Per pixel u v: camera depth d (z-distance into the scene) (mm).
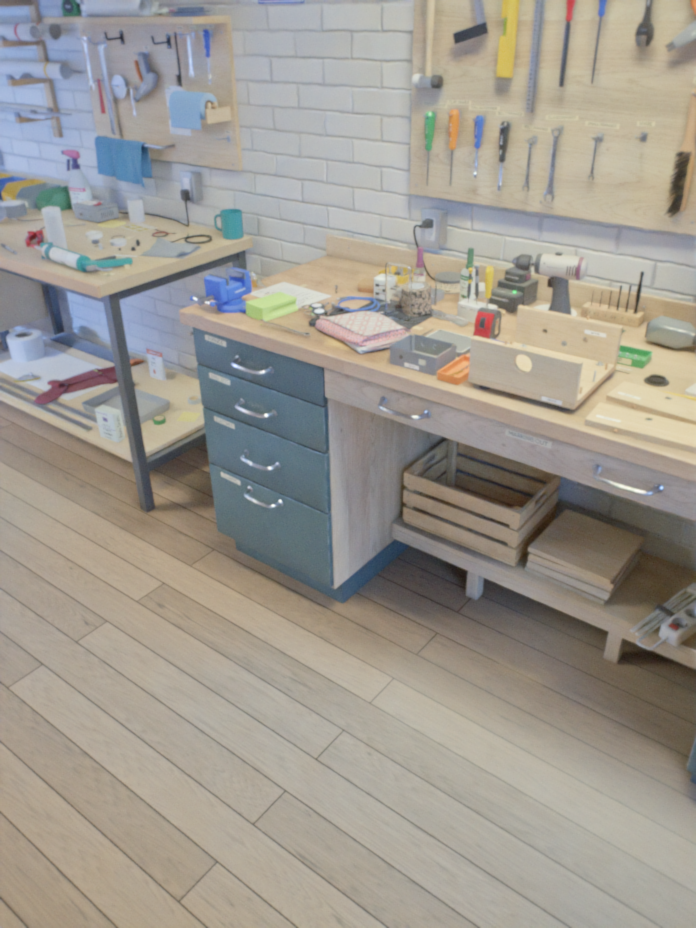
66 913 1669
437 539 2488
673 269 2055
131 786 1936
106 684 2226
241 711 2133
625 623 2153
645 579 2301
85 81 3180
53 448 3406
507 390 1717
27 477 3203
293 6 2437
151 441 2995
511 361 1681
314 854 1774
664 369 1845
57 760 2006
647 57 1859
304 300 2307
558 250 2230
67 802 1901
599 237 2141
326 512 2254
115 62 3000
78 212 3190
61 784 1945
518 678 2217
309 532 2342
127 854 1782
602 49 1912
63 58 3205
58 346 3836
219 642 2363
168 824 1845
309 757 2000
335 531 2311
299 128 2615
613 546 2293
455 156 2270
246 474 2419
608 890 1691
